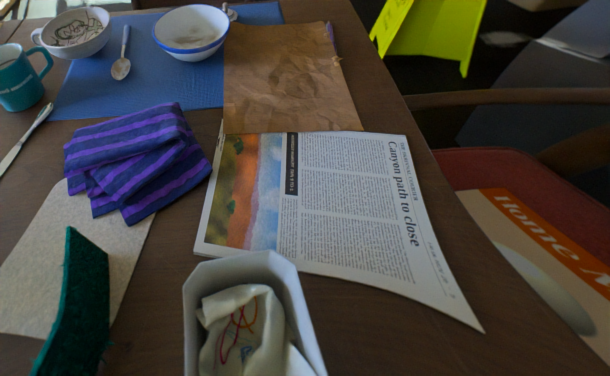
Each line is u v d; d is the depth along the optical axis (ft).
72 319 0.945
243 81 1.935
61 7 7.781
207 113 1.789
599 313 1.923
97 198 1.453
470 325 1.085
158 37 2.084
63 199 1.479
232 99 1.836
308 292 1.139
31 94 1.921
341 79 1.874
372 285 1.132
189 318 0.965
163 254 1.279
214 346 0.993
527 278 1.957
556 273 1.989
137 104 1.883
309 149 1.552
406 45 4.949
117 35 2.416
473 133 3.422
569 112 2.719
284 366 0.994
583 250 2.073
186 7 2.244
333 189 1.396
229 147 1.599
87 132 1.661
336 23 2.284
